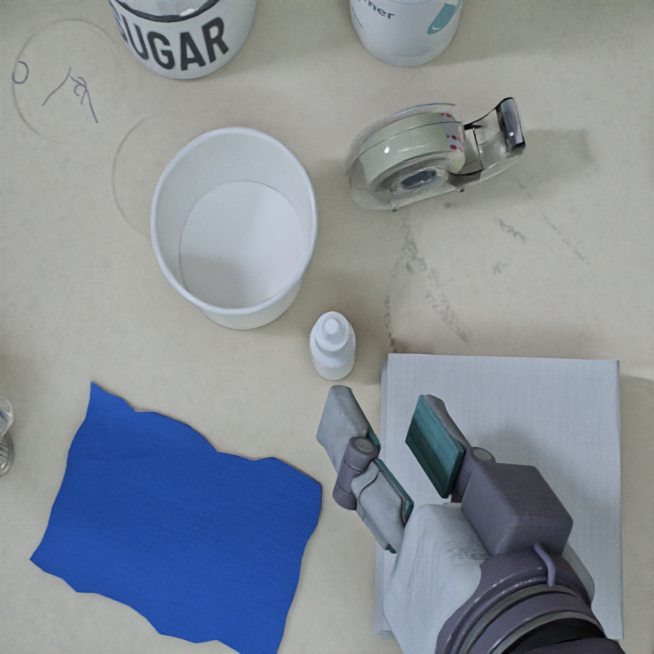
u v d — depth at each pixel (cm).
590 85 78.6
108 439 74.5
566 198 77.3
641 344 75.5
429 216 77.2
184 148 71.6
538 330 75.8
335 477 74.3
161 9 70.6
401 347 75.7
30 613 73.2
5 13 80.2
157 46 75.0
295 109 78.6
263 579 73.0
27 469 74.7
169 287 76.7
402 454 71.0
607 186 77.4
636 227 76.9
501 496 53.9
